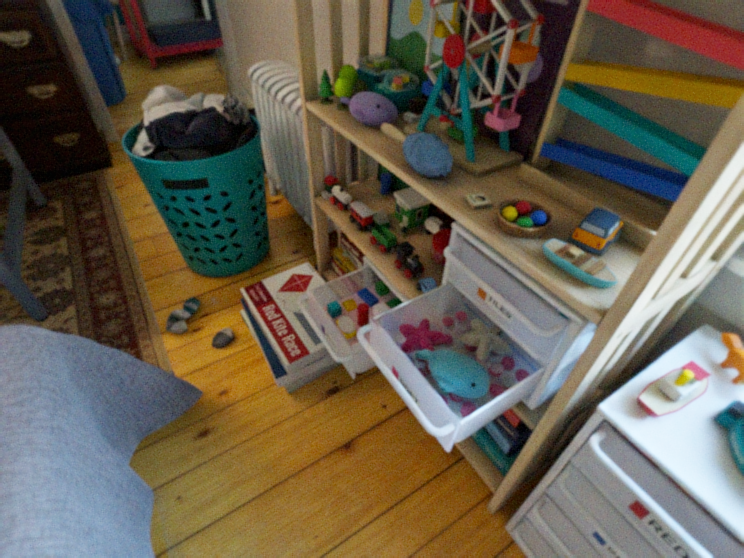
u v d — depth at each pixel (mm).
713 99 513
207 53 3955
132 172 2227
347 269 1398
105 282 1583
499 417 945
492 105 866
